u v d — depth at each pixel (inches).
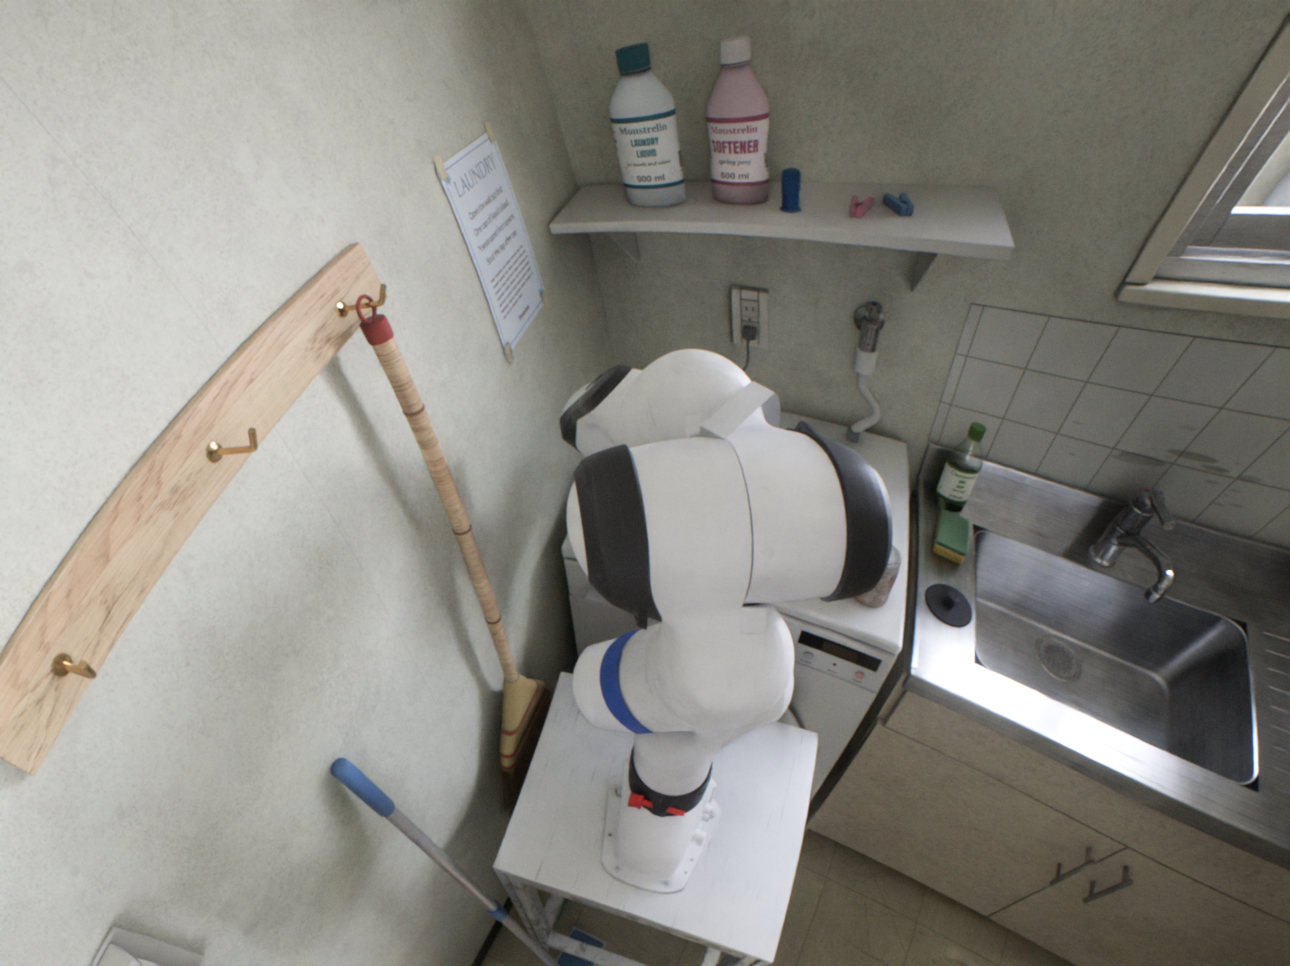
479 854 50.19
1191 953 16.10
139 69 7.94
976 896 34.40
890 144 10.05
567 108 17.93
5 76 6.39
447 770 38.79
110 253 11.23
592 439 21.30
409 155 14.99
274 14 8.45
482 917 58.55
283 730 25.16
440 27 11.51
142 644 18.36
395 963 45.30
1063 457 15.30
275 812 26.97
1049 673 22.04
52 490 13.95
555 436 33.16
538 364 28.32
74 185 9.37
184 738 21.32
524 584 37.37
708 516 10.09
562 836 35.90
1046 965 31.26
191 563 18.35
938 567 23.96
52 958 20.61
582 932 59.99
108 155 9.29
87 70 7.29
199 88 9.19
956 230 9.48
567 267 26.33
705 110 14.01
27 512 13.75
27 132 7.69
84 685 16.76
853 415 25.88
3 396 11.69
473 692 37.38
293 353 16.40
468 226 19.11
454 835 44.08
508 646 33.81
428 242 18.27
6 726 15.42
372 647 27.44
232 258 13.59
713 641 12.67
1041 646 22.60
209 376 15.45
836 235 13.05
